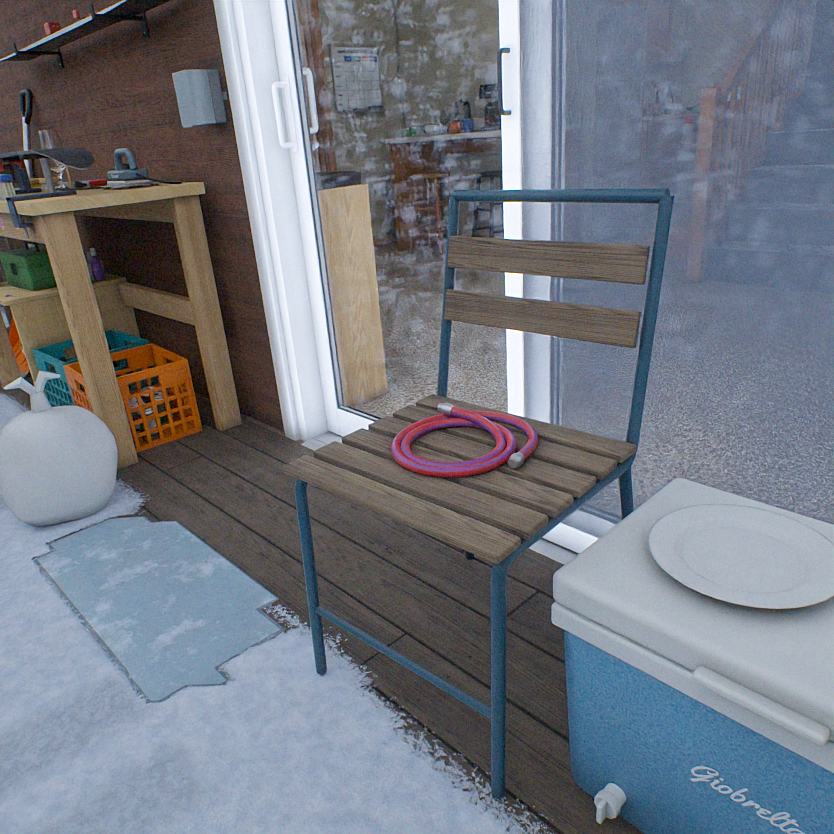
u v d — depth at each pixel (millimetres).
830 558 875
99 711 1266
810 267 1052
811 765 729
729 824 848
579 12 1185
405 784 1076
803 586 832
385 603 1501
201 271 2283
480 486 1036
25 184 2426
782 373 1137
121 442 2231
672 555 909
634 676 876
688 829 906
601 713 950
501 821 1009
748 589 847
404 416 1309
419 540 1721
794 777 751
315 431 2350
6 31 3140
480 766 1102
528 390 1555
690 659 797
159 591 1599
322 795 1067
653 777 919
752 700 735
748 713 764
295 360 2222
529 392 1555
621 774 966
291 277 2137
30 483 1835
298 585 1587
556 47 1281
